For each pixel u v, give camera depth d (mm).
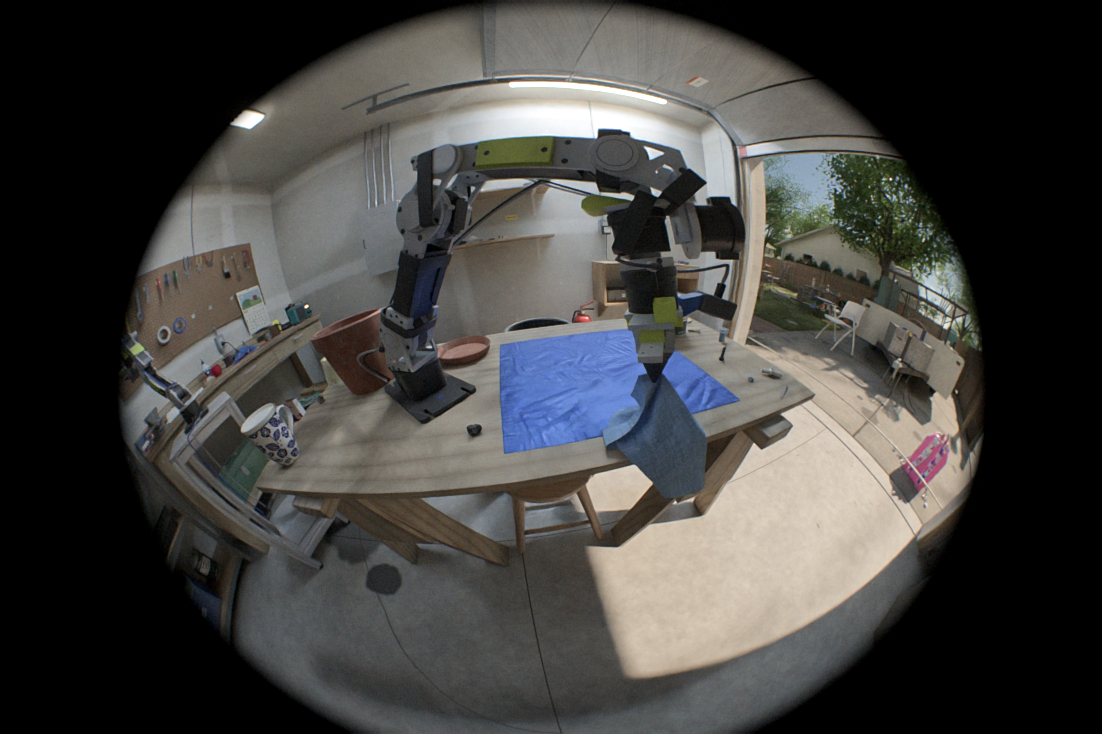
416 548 732
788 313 3364
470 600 584
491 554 658
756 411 334
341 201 1085
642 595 569
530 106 901
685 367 475
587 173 194
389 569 649
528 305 2038
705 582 552
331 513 256
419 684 222
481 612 545
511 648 423
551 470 289
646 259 199
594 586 628
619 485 1009
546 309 2087
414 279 276
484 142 145
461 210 233
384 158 967
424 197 192
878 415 905
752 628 315
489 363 555
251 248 756
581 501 654
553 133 1109
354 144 760
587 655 392
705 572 588
